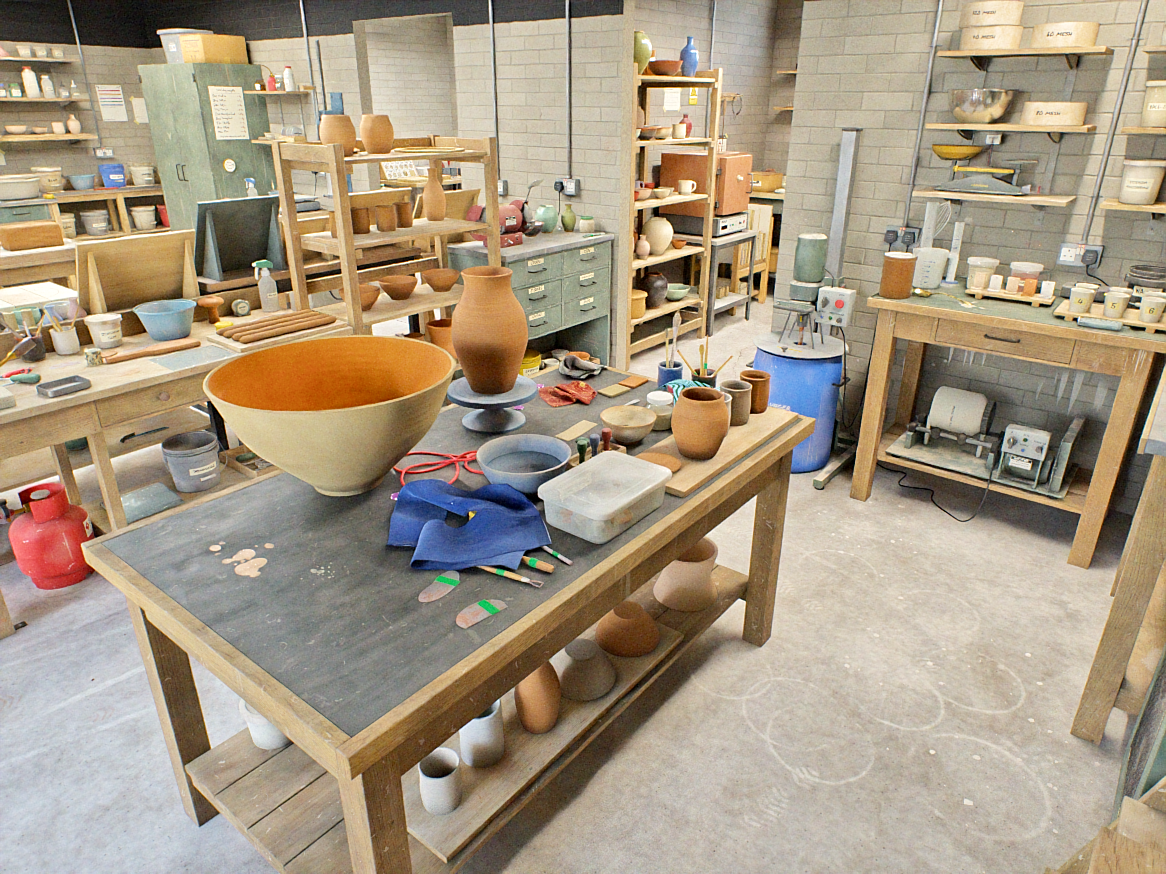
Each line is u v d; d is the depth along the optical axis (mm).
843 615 2633
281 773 1756
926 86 3246
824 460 3656
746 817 1889
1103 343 2603
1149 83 2689
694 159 5444
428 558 1497
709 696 2272
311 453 1575
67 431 2496
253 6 5939
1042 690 2302
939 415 3248
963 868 1766
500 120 4767
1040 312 2842
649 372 4972
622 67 4135
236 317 3332
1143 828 1310
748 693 2284
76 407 2499
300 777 1746
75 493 2979
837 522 3214
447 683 1209
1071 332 2651
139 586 1444
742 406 2100
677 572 2299
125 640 2492
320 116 5557
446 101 9095
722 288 5987
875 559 2956
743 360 5212
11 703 2231
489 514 1637
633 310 4997
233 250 3473
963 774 2013
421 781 1615
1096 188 2993
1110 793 1960
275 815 1653
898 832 1852
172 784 1971
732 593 2406
